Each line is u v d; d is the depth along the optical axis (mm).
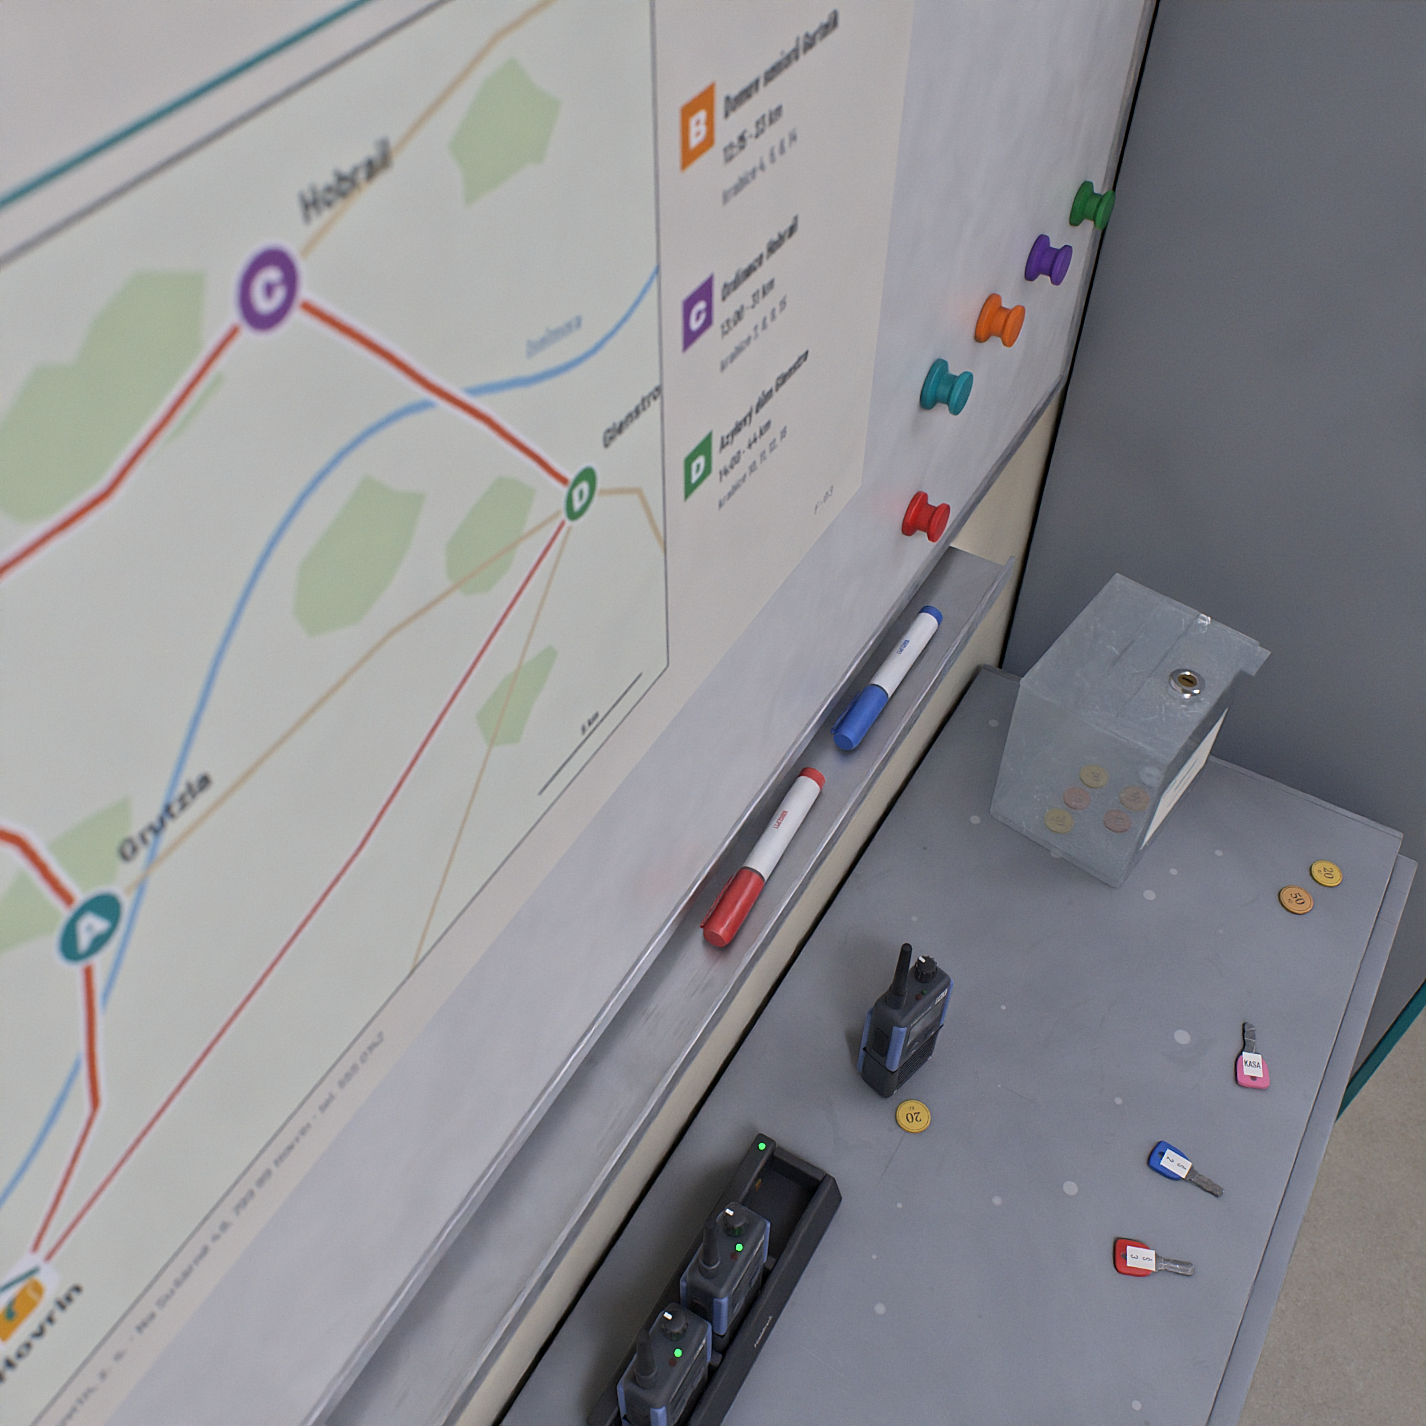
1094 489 1263
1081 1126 1065
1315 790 1361
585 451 503
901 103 631
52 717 330
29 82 263
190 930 410
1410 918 1406
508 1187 731
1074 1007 1131
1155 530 1258
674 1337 831
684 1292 891
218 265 320
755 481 656
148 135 290
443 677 479
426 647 462
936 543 1005
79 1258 427
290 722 413
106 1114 410
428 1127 621
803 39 525
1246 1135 1061
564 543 517
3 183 266
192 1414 532
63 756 338
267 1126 495
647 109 451
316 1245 569
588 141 429
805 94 544
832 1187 1000
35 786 334
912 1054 1049
